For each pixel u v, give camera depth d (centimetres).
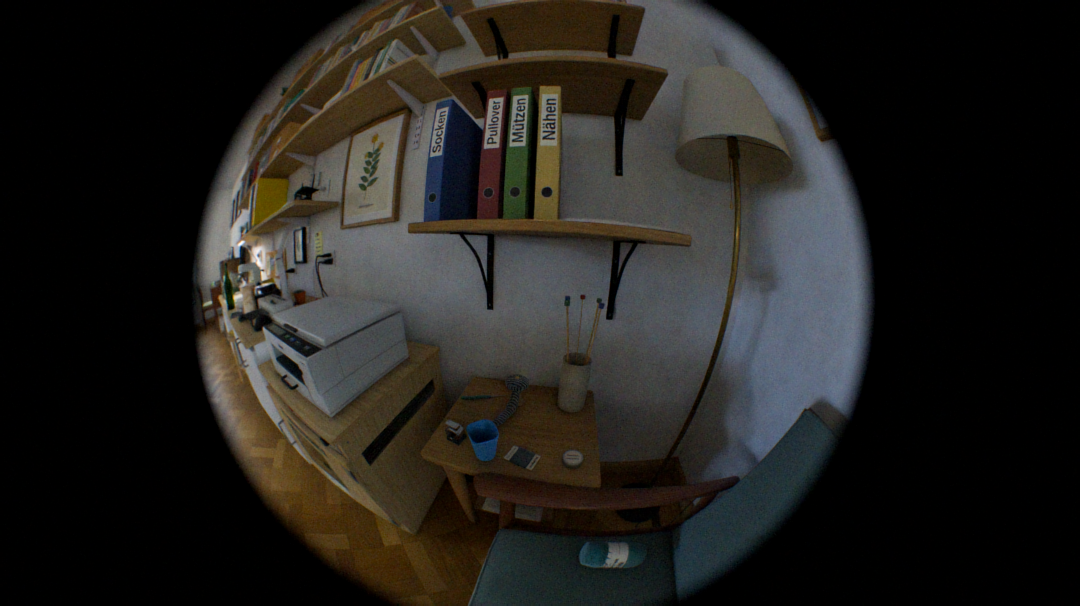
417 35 38.3
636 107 47.5
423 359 69.1
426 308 81.4
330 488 49.7
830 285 20.3
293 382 36.1
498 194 42.7
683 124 37.2
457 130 44.6
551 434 55.2
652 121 54.0
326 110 41.5
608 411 79.8
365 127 65.0
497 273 74.0
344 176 71.7
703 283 63.7
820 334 23.0
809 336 27.1
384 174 69.8
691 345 68.9
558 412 64.3
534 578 21.0
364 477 34.8
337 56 35.2
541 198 41.6
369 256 81.1
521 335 77.6
